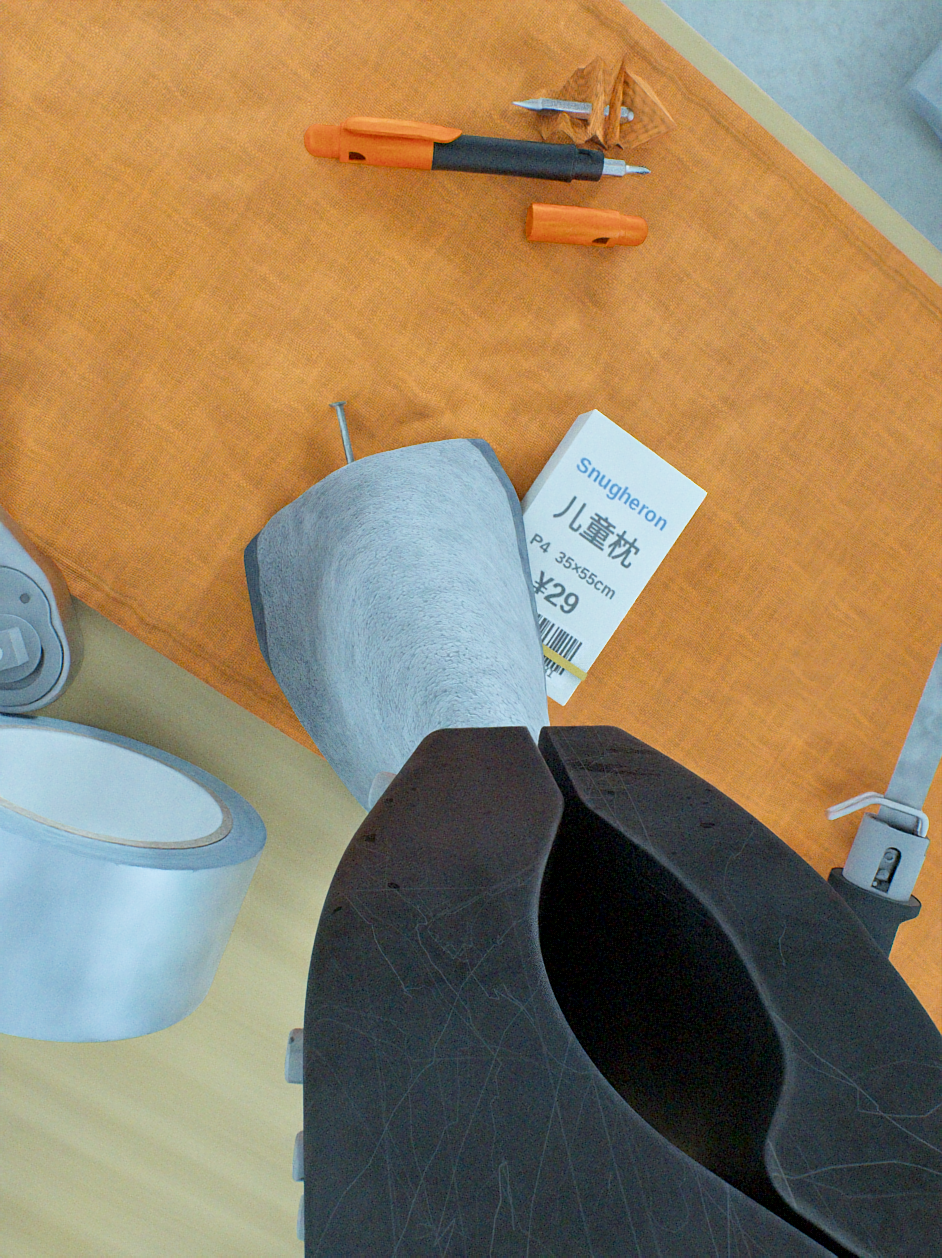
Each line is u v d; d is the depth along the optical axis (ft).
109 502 1.028
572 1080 0.274
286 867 1.113
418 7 1.006
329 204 1.020
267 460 1.046
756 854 0.373
